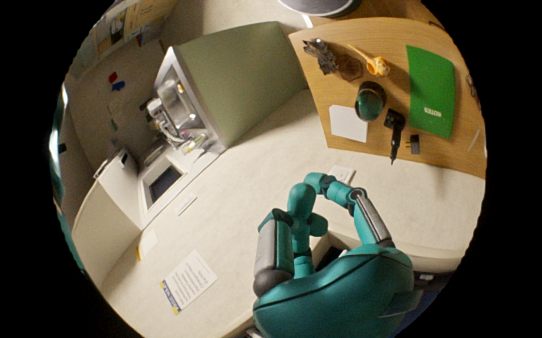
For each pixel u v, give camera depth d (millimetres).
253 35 891
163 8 1130
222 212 539
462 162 189
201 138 982
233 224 479
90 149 1617
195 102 790
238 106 926
